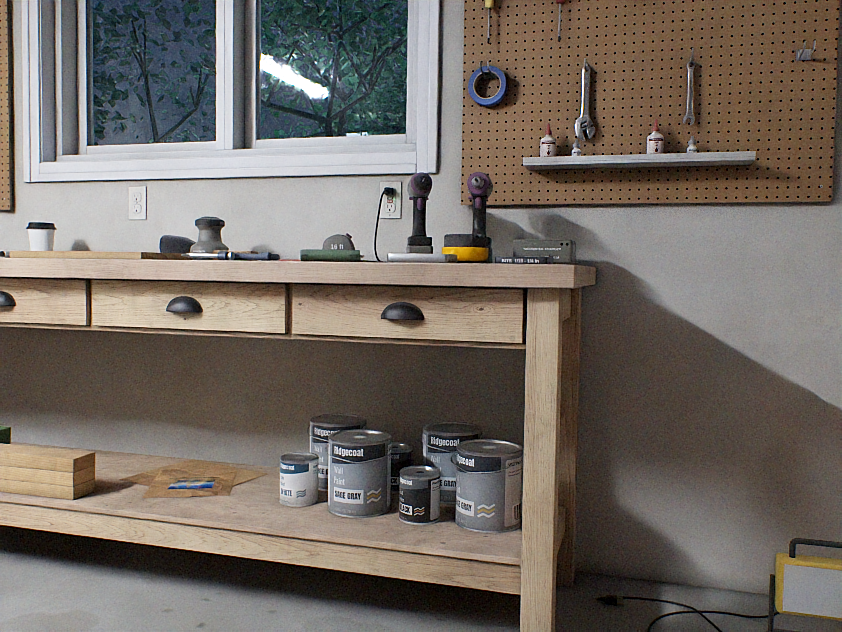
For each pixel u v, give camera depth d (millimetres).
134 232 2658
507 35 2237
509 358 2303
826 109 2009
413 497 1922
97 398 2733
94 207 2700
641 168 2148
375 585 2149
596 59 2169
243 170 2507
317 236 2463
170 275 1863
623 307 2202
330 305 1807
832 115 2006
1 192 2783
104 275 1917
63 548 2394
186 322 1920
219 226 2338
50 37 2773
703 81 2092
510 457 1876
